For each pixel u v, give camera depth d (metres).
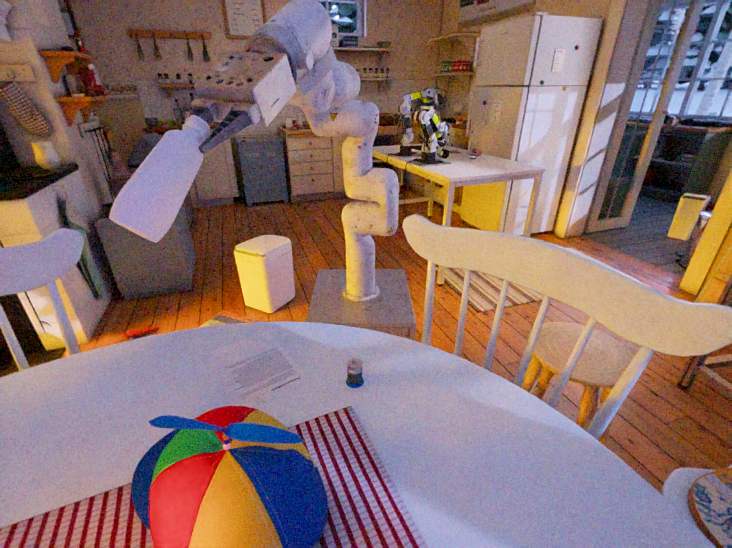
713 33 3.876
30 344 1.834
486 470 0.470
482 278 2.533
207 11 3.662
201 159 0.389
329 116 0.893
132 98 3.757
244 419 0.400
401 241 3.172
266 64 0.425
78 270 1.947
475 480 0.458
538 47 2.493
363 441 0.508
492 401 0.574
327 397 0.584
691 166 3.861
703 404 1.527
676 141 4.294
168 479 0.351
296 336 0.728
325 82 0.562
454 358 0.665
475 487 0.450
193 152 0.376
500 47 2.725
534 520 0.416
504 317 2.112
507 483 0.455
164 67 3.742
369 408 0.563
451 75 4.213
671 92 2.906
